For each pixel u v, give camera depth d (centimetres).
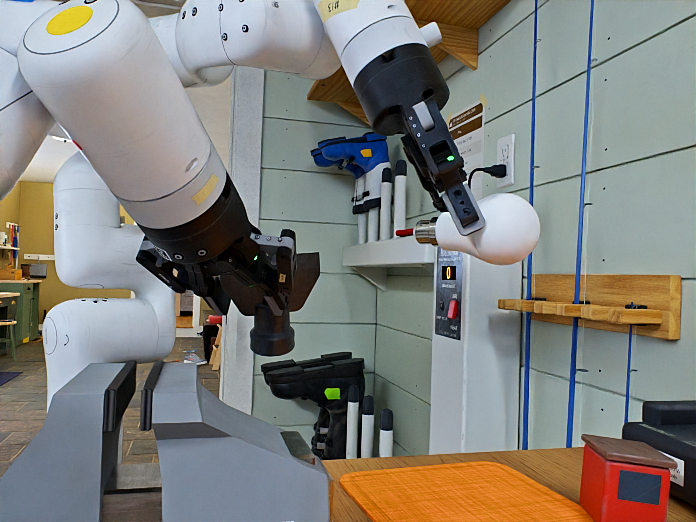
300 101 208.8
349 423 165.3
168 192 36.5
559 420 105.2
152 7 201.3
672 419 57.2
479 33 142.2
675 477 50.8
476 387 114.9
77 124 31.7
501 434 116.1
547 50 113.5
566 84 107.2
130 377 36.0
